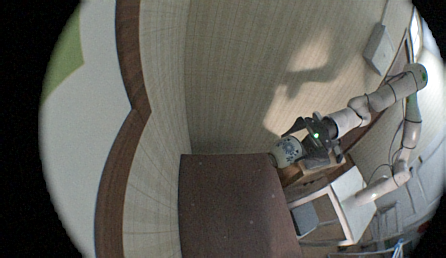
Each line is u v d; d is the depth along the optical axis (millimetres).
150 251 87
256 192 420
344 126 256
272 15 320
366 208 377
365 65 511
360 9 240
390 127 1109
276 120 751
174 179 332
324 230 927
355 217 342
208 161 461
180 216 291
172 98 320
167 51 213
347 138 1403
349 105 313
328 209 1133
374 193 318
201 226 290
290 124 811
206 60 413
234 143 843
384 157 1182
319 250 744
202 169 431
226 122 681
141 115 120
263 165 511
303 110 731
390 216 608
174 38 232
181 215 295
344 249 645
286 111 709
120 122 86
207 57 405
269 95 600
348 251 664
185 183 375
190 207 323
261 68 484
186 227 272
